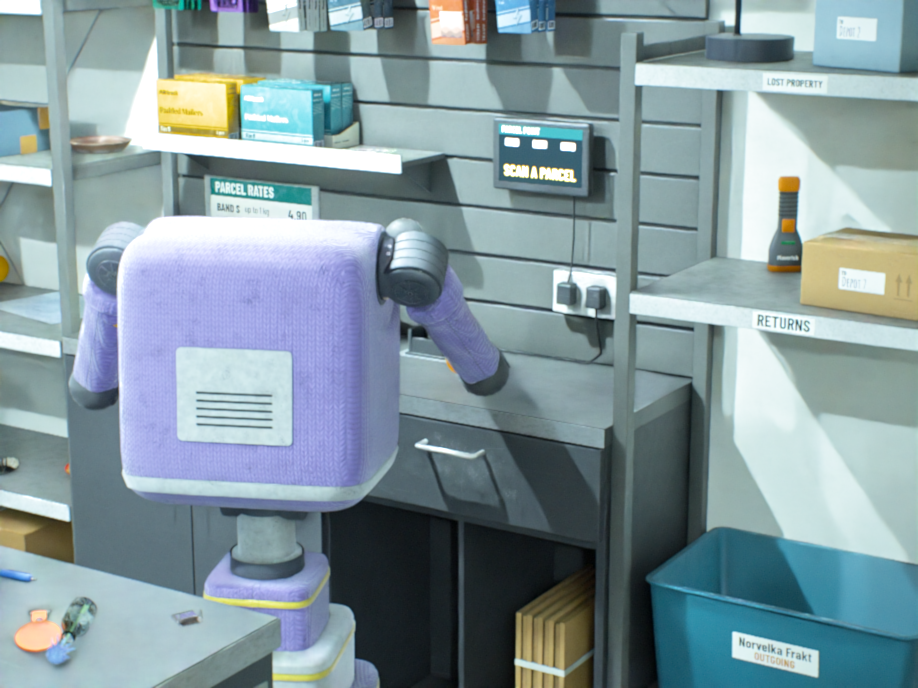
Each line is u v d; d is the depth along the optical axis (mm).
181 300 2806
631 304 3097
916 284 2873
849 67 2888
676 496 3479
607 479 3197
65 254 3801
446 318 2971
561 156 3483
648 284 3489
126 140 4070
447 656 3951
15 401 4542
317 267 2769
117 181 4200
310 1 3646
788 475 3441
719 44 3032
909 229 3212
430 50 3642
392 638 3824
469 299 3733
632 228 3074
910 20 2805
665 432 3394
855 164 3240
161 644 2195
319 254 2774
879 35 2831
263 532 2994
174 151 3839
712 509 3544
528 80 3536
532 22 3342
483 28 3479
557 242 3578
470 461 3318
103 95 4167
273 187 3923
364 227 2914
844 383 3340
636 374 3517
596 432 3163
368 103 3764
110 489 3835
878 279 2910
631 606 3360
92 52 4157
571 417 3224
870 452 3342
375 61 3718
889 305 2908
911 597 3313
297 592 2969
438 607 3935
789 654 3115
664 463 3408
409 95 3692
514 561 3589
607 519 3219
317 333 2781
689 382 3459
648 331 3511
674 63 2991
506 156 3549
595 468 3177
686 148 3386
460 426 3314
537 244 3604
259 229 2885
